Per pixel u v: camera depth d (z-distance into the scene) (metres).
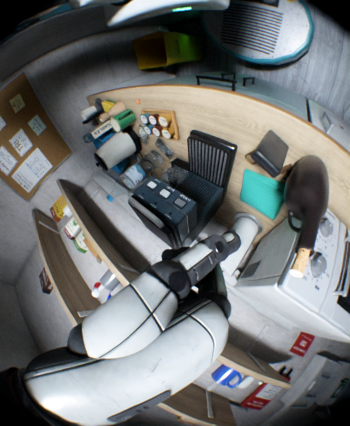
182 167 0.520
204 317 0.065
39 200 0.718
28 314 0.526
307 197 0.157
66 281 0.508
